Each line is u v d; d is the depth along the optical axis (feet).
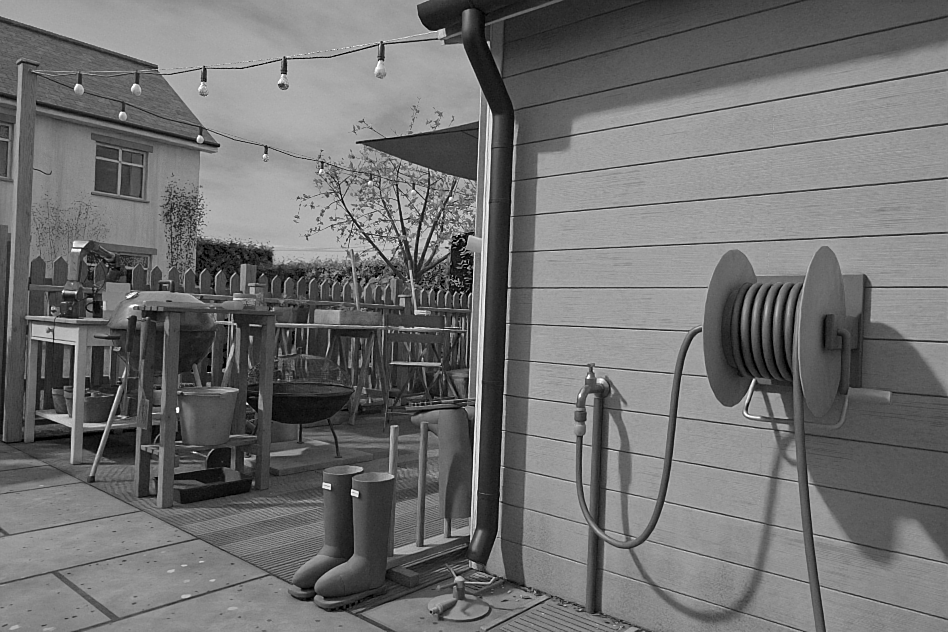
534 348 6.647
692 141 5.652
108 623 5.519
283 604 6.005
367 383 18.121
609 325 6.112
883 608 4.662
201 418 9.259
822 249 4.227
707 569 5.467
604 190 6.186
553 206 6.548
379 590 6.255
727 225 5.441
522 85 6.836
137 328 9.876
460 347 23.484
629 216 6.013
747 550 5.266
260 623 5.621
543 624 5.783
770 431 5.181
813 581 3.969
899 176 4.673
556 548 6.414
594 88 6.285
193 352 10.379
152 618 5.634
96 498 9.069
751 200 5.323
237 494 9.565
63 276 13.999
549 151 6.596
